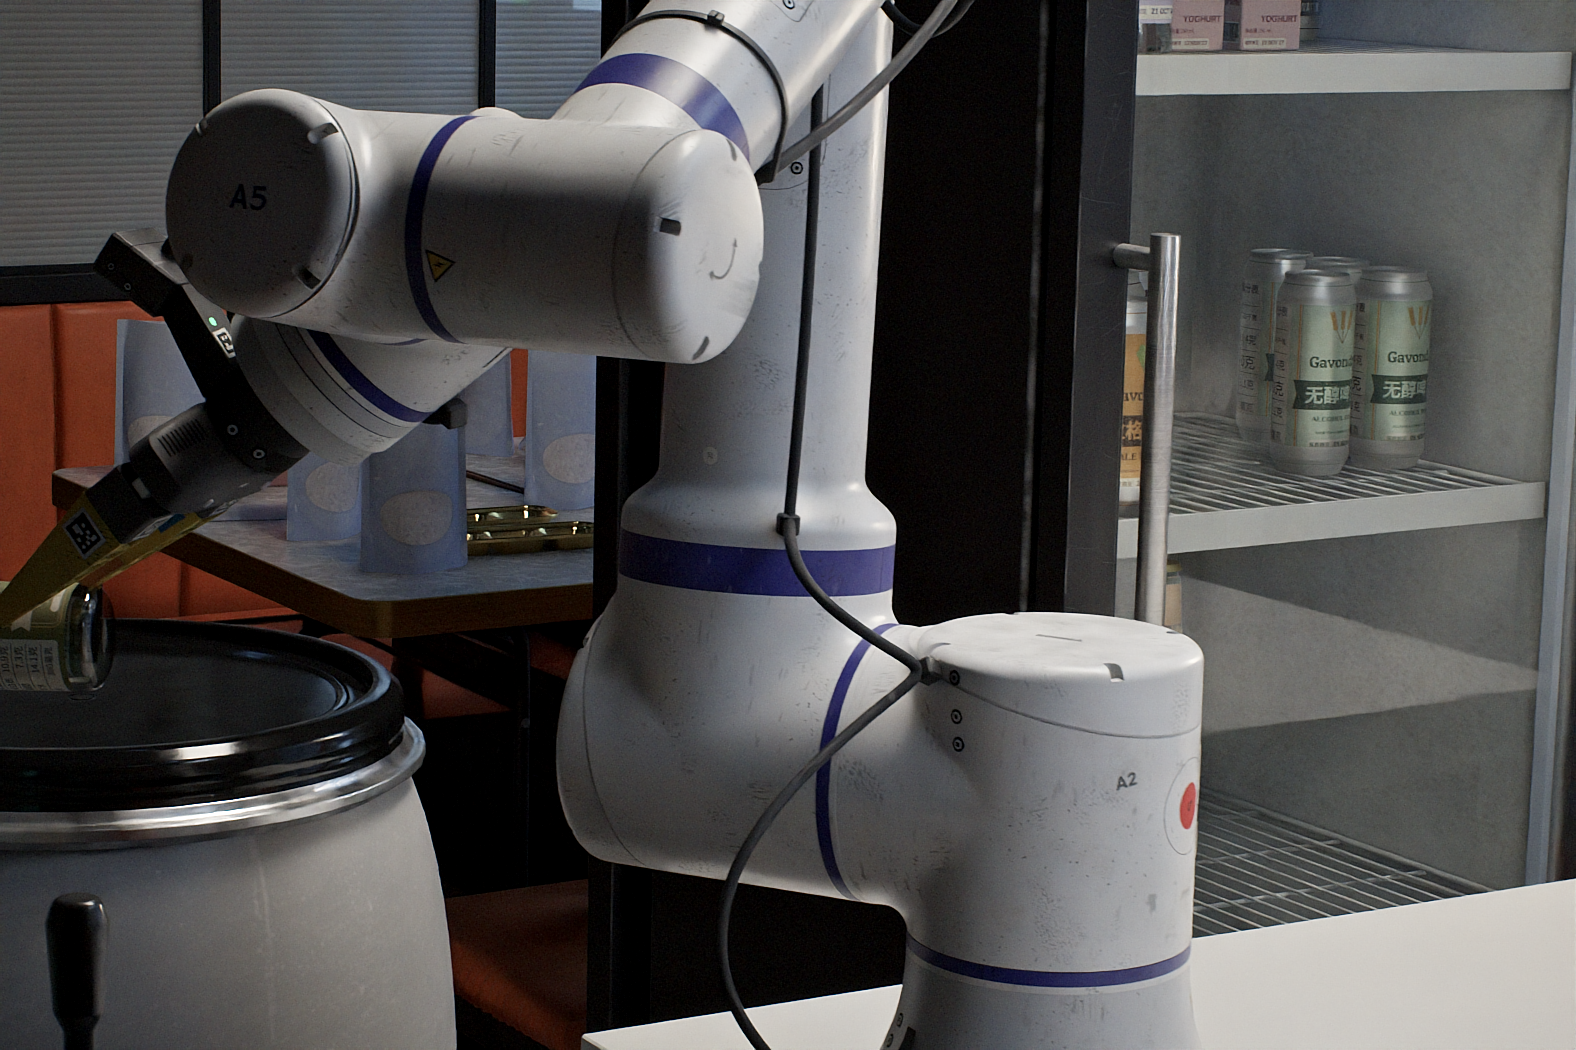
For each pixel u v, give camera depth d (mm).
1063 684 1931
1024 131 2684
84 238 5054
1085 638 2008
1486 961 2467
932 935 1993
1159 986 1985
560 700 4220
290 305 1580
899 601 2872
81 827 2213
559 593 3869
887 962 2926
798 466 1999
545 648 4479
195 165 1596
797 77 1663
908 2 2800
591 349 1565
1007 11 2691
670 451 2060
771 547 2014
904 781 1975
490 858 4399
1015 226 2703
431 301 1574
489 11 5312
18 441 4987
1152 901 1970
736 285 1573
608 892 3305
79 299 5045
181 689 2450
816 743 1999
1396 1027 2320
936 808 1968
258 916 2261
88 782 2218
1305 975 2425
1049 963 1958
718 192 1549
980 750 1952
